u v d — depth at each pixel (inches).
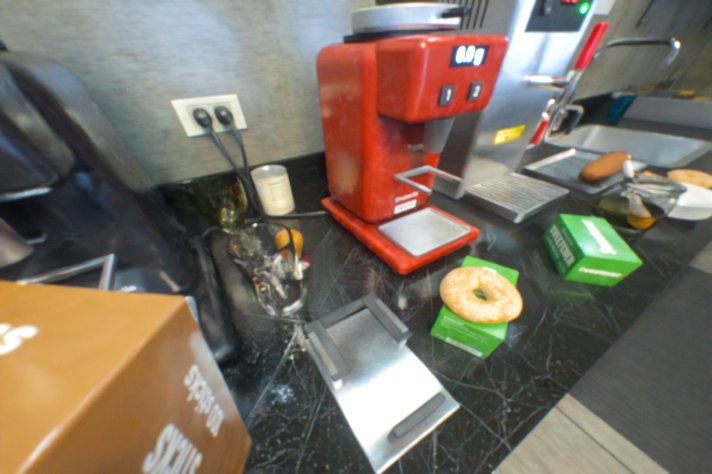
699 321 49.28
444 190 25.20
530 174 28.94
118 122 17.53
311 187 28.10
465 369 11.75
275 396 11.07
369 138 13.83
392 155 14.83
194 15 16.24
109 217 9.49
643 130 42.01
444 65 10.20
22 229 8.38
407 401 10.50
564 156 32.96
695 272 59.62
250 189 20.00
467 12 9.96
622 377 41.57
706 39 62.16
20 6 12.96
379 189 16.23
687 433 35.39
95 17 14.34
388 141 14.02
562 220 17.31
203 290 14.26
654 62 55.23
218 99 19.36
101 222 9.41
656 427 36.07
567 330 13.19
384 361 11.88
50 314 2.10
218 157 22.20
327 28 20.38
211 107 19.40
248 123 21.74
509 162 25.31
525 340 12.82
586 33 37.33
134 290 11.80
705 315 50.40
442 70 10.30
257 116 21.76
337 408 10.62
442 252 16.86
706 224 20.32
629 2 37.95
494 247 18.80
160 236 11.45
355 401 10.56
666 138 39.02
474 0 16.26
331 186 20.63
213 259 18.65
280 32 19.00
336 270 17.32
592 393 39.81
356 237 19.43
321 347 10.45
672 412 37.47
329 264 17.83
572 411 38.03
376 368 11.63
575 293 15.12
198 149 21.03
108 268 9.58
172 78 17.55
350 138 15.09
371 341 12.71
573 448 34.56
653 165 30.18
